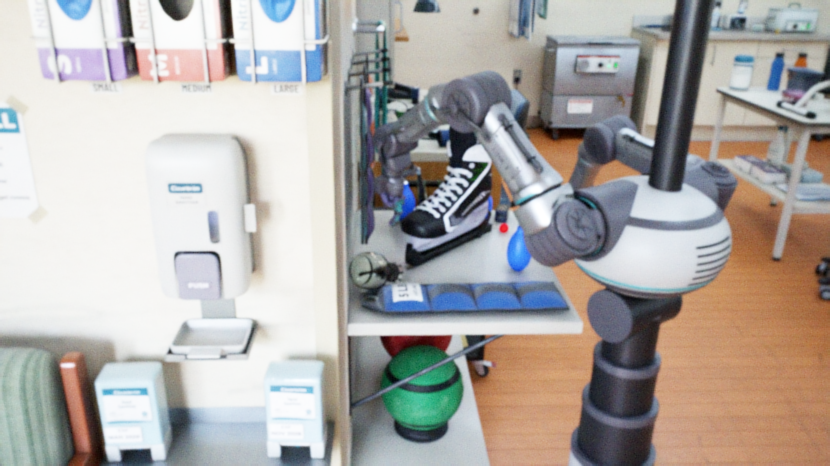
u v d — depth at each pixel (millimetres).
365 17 2087
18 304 1201
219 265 1176
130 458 1211
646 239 1012
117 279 1191
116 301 1207
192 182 1028
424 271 1522
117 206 1142
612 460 1222
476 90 1020
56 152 1104
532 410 2378
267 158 1122
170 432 1243
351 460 1503
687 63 985
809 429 2302
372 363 1861
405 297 1339
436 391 1489
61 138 1096
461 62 6171
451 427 1612
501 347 2761
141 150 1108
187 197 1036
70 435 1165
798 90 3893
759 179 3875
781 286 3317
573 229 979
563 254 995
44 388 1091
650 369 1165
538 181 999
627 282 1045
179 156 1018
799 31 5746
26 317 1211
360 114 1190
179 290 1085
